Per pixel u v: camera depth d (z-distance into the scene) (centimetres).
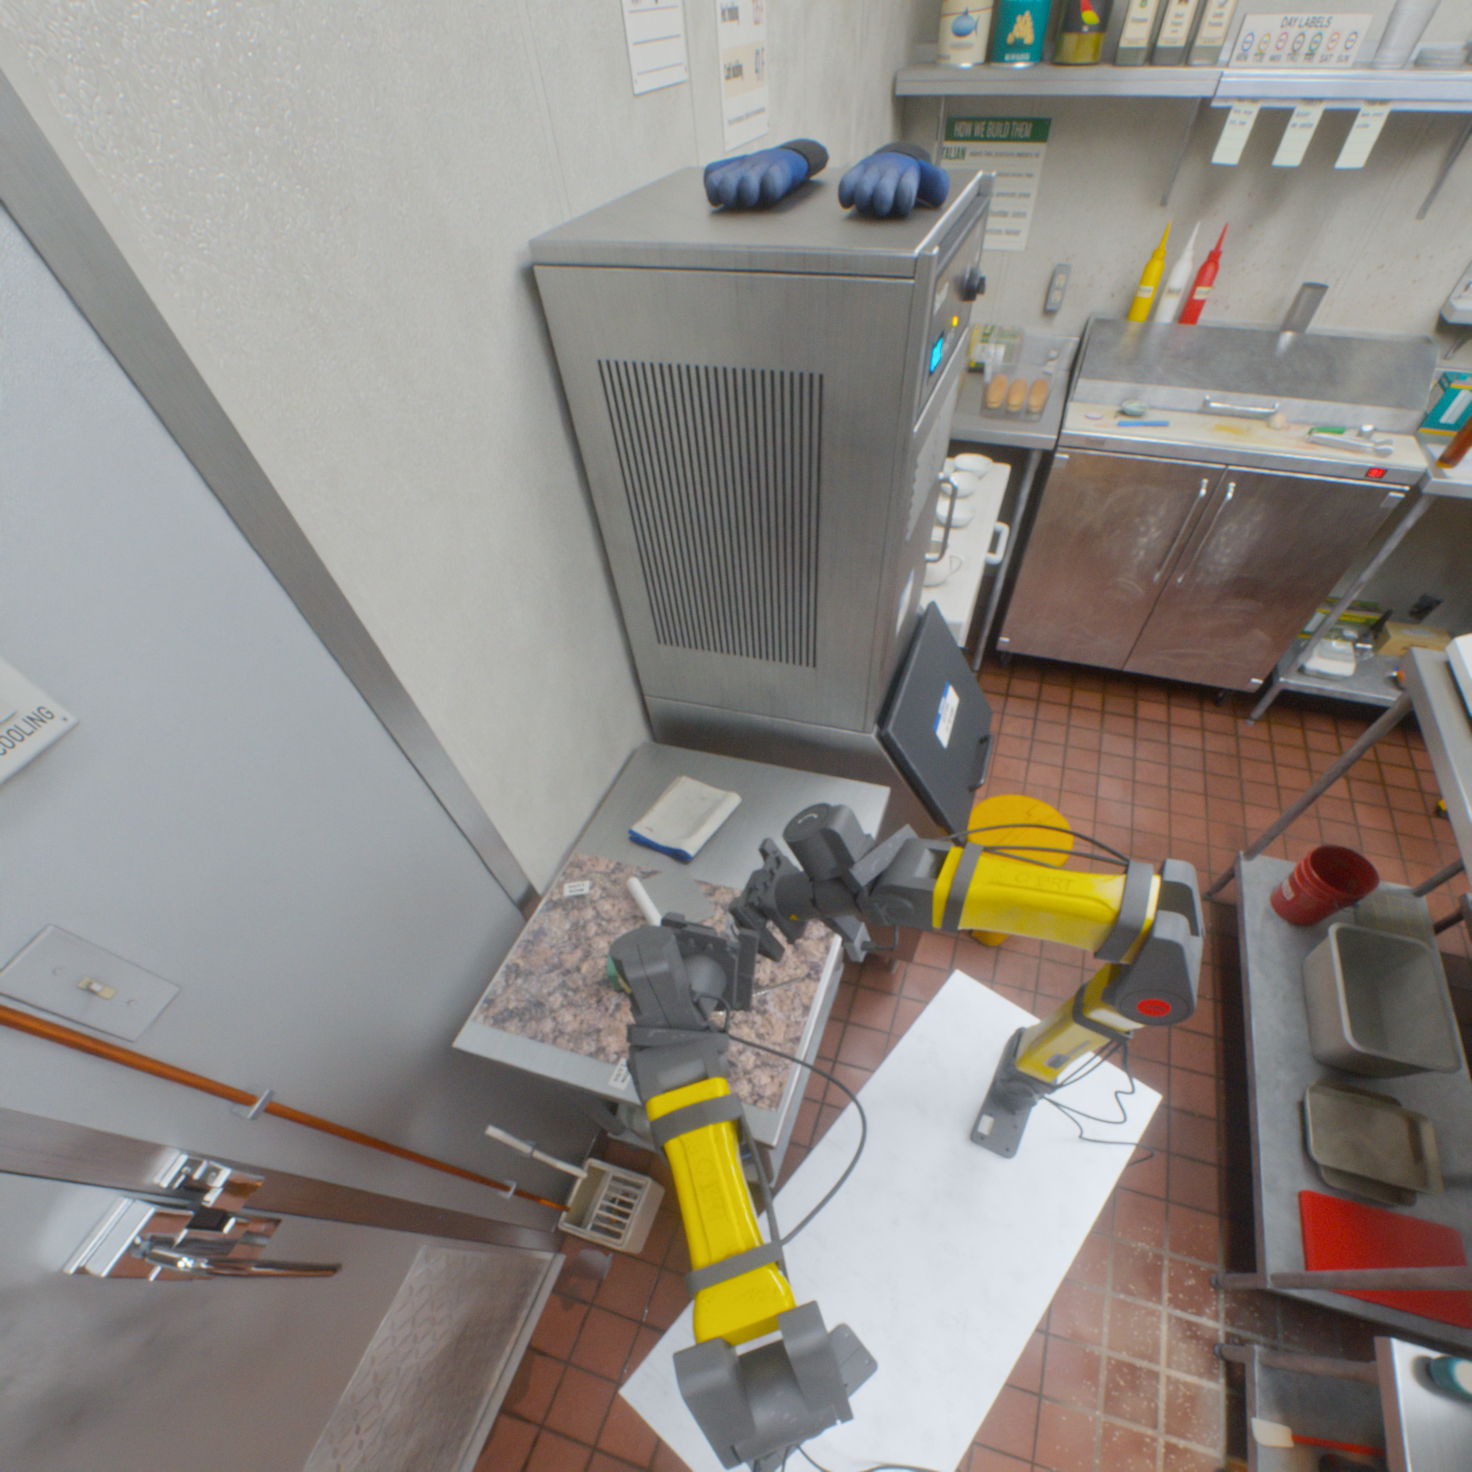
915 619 136.5
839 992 196.3
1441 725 119.9
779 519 85.3
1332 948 156.4
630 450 82.9
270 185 46.0
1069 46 153.5
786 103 114.7
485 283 65.8
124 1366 59.7
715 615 101.6
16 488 38.2
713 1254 34.1
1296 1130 148.6
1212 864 218.2
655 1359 69.9
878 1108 83.8
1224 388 187.9
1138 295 190.3
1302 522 192.8
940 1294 72.4
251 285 46.7
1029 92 157.8
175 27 38.9
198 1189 61.7
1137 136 172.6
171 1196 60.9
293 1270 67.1
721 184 68.4
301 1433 86.1
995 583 237.7
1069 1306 150.9
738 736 124.2
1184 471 191.0
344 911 71.3
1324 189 170.7
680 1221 163.6
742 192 68.7
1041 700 265.5
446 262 61.0
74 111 36.0
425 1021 89.7
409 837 77.7
